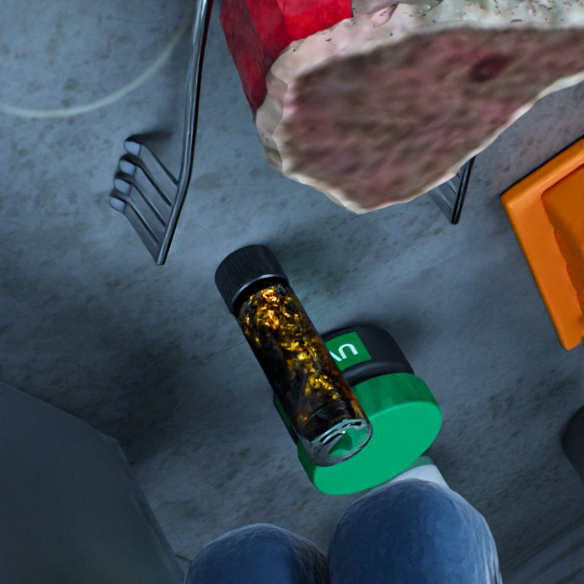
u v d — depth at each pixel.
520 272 0.355
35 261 0.249
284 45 0.188
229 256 0.279
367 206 0.238
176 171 0.249
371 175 0.226
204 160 0.250
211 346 0.307
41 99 0.216
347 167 0.220
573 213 0.306
